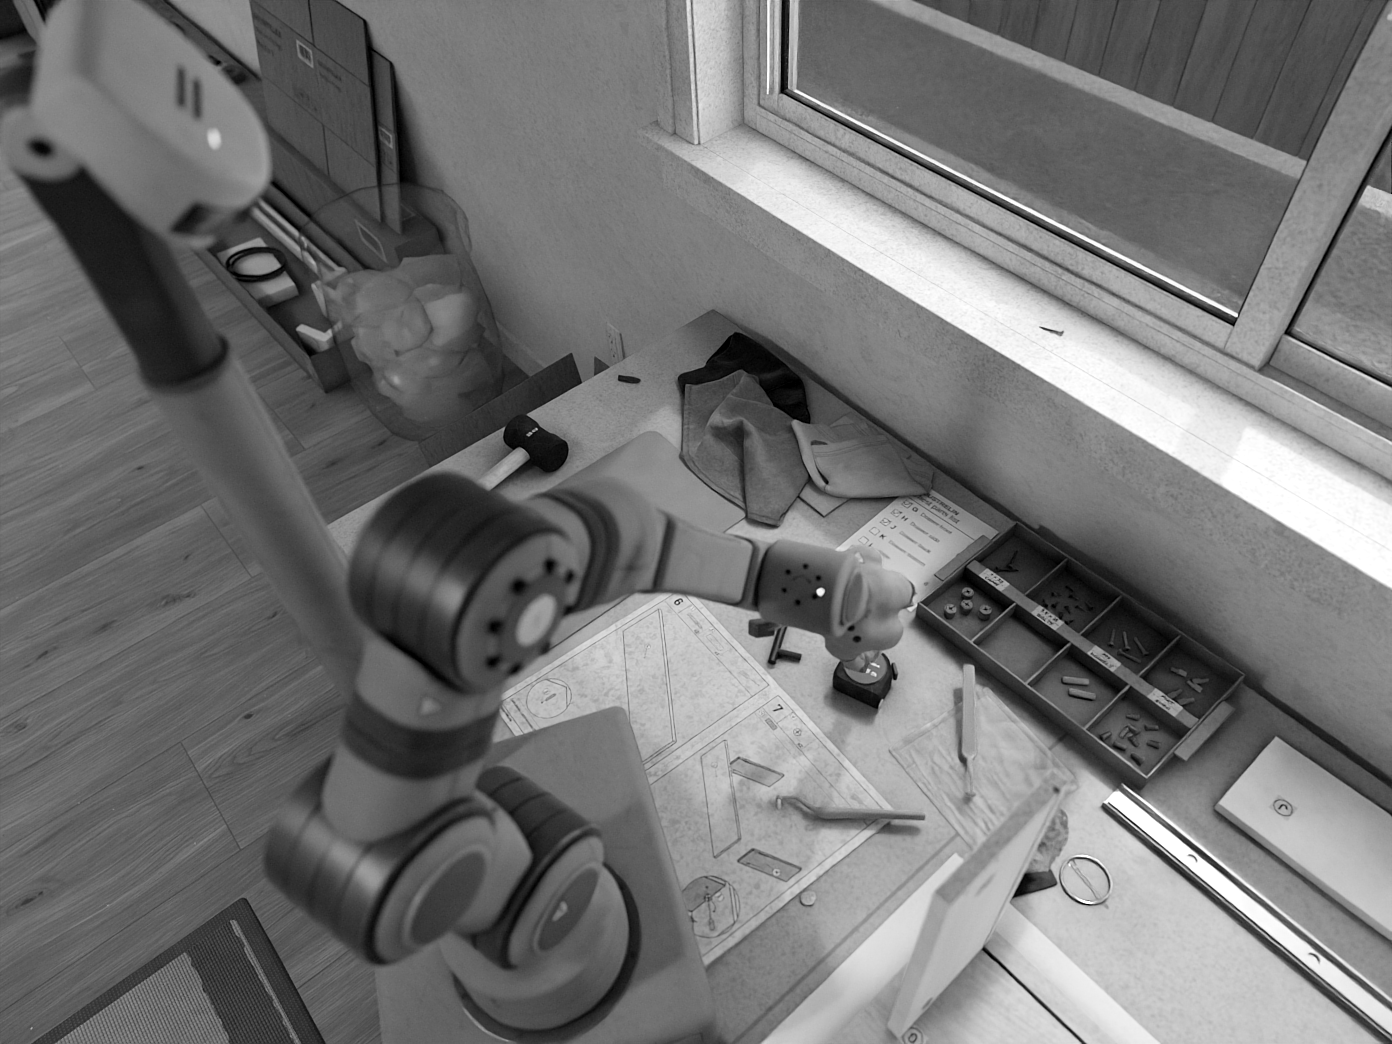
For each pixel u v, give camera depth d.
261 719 2.145
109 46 0.463
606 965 0.864
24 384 2.870
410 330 2.470
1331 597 1.113
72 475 2.633
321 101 2.732
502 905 0.722
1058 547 1.446
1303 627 1.185
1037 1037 0.997
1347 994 1.023
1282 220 1.052
